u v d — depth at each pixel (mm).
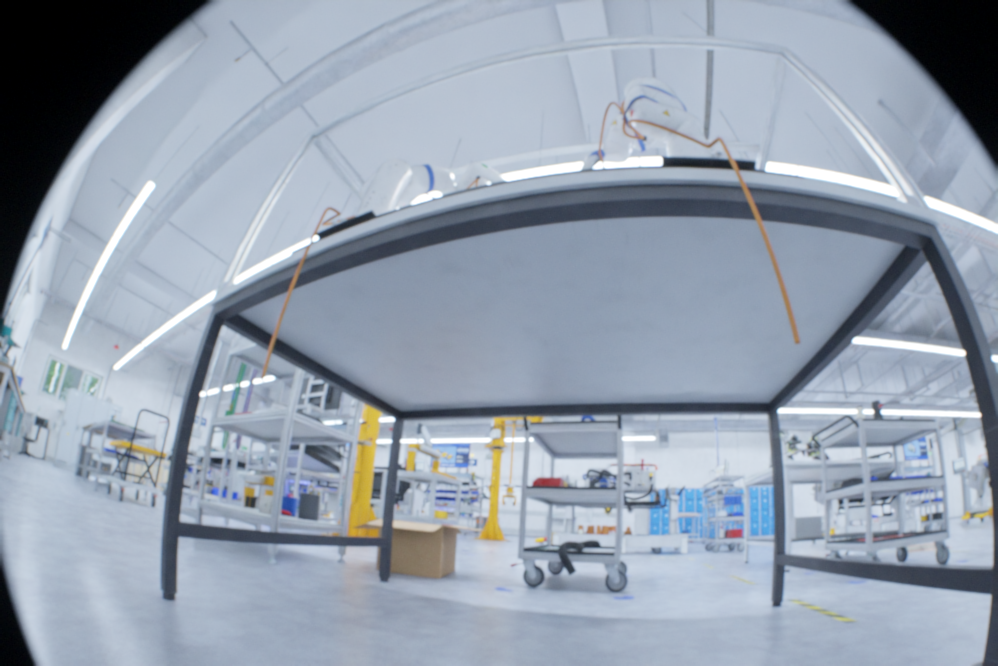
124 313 5600
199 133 2289
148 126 1770
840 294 635
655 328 943
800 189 412
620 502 1865
